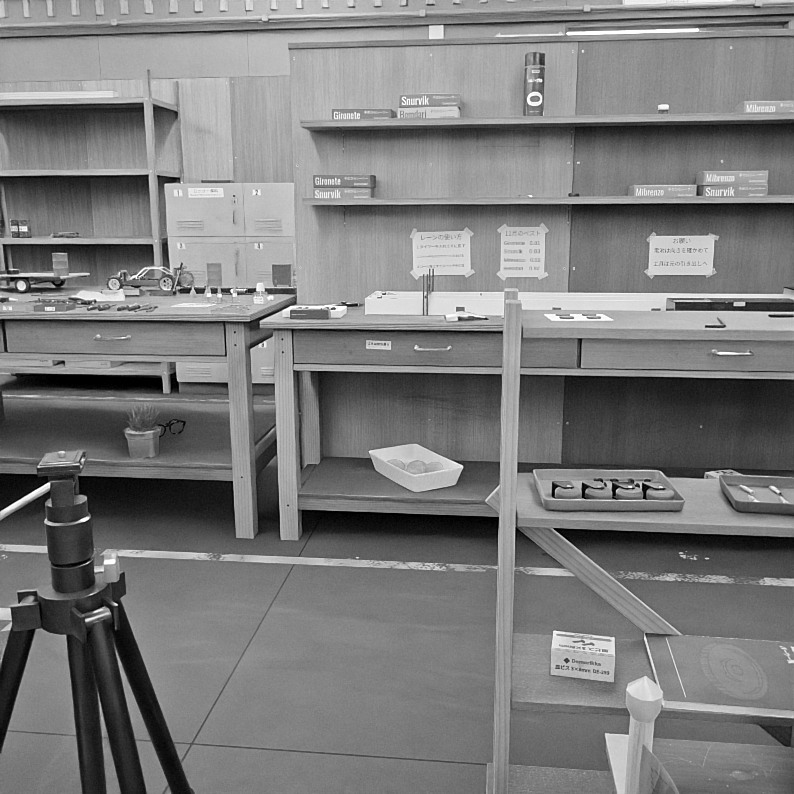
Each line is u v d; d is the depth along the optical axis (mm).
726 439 2913
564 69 2710
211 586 2362
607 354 2444
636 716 395
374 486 2723
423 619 2166
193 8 4803
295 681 1882
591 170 2769
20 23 4886
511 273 2870
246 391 2598
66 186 5118
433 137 2803
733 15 4467
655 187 2648
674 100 2693
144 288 3384
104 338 2575
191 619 2171
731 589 2331
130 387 5056
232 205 4578
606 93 2711
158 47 4873
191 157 4992
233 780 1555
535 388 2951
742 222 2750
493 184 2814
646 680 395
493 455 3022
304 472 2912
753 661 1361
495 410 2985
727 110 2681
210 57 4852
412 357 2512
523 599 2276
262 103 4876
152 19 4793
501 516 1210
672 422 2922
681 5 4459
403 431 3041
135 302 2857
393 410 3028
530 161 2785
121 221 5127
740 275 2788
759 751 1163
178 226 4634
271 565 2501
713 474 2703
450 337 2486
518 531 2759
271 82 4844
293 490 2652
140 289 3062
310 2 4723
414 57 2754
